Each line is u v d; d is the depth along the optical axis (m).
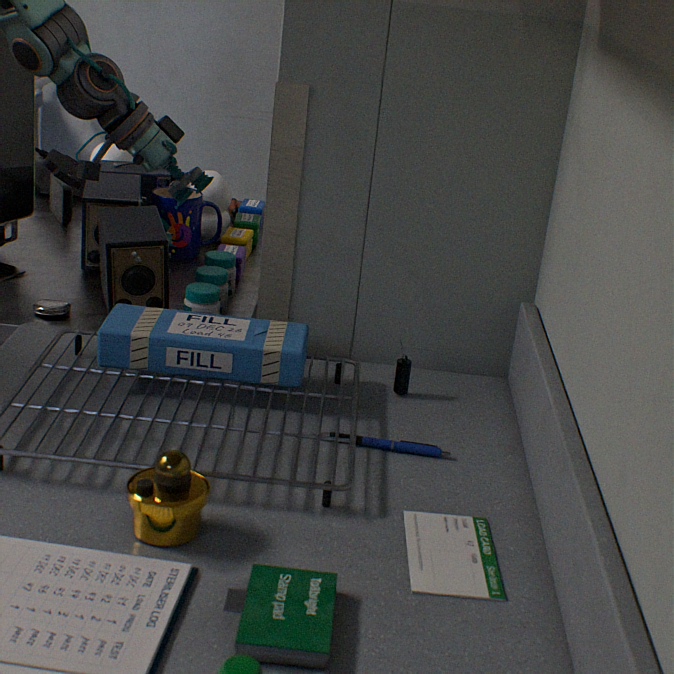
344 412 1.194
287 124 1.259
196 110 3.205
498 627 0.857
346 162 1.272
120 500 0.977
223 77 3.167
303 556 0.923
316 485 0.984
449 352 1.349
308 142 1.267
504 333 1.336
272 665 0.787
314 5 1.212
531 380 1.152
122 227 1.477
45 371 1.215
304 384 1.253
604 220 0.981
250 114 3.200
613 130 0.987
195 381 1.172
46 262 1.680
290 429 1.143
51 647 0.770
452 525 0.990
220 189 1.824
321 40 1.225
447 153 1.262
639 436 0.783
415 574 0.910
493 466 1.111
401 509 1.012
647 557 0.729
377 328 1.343
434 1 1.203
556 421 0.992
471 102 1.240
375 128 1.257
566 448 0.939
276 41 3.122
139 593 0.839
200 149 3.246
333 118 1.255
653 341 0.775
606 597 0.744
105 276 1.476
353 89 1.242
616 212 0.937
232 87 3.176
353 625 0.841
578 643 0.809
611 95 1.013
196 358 1.162
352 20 1.215
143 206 1.547
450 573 0.917
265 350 1.157
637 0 0.951
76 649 0.770
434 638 0.836
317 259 1.316
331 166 1.275
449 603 0.881
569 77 1.224
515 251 1.299
